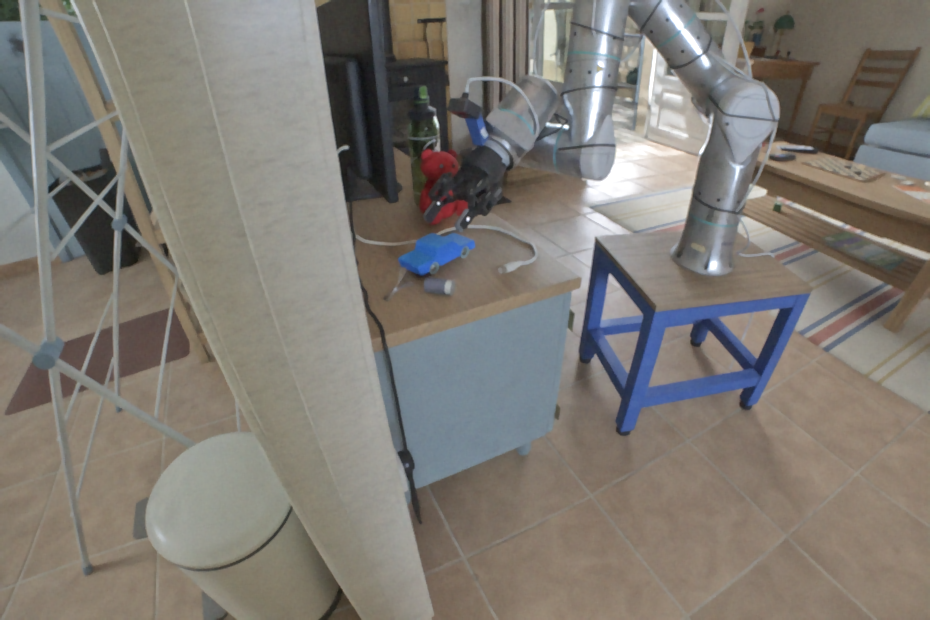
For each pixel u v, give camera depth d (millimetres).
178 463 653
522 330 810
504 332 793
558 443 1129
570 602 803
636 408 1068
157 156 223
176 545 543
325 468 421
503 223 979
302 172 250
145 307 1757
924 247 1262
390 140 858
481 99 2850
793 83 3691
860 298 1589
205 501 586
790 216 1895
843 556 807
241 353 316
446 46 2543
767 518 902
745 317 1522
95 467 1081
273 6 195
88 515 960
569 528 936
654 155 3230
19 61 1711
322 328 315
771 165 1647
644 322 937
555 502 991
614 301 1635
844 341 1376
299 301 295
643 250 1071
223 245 269
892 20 2926
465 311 714
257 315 306
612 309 1594
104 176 1826
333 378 343
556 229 2151
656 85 3327
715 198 882
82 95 1882
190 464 642
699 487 988
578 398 1252
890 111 3090
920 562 784
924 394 1151
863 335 1396
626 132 3858
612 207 2358
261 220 255
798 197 1618
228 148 224
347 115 901
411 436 838
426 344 729
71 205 1790
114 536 918
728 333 1236
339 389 352
